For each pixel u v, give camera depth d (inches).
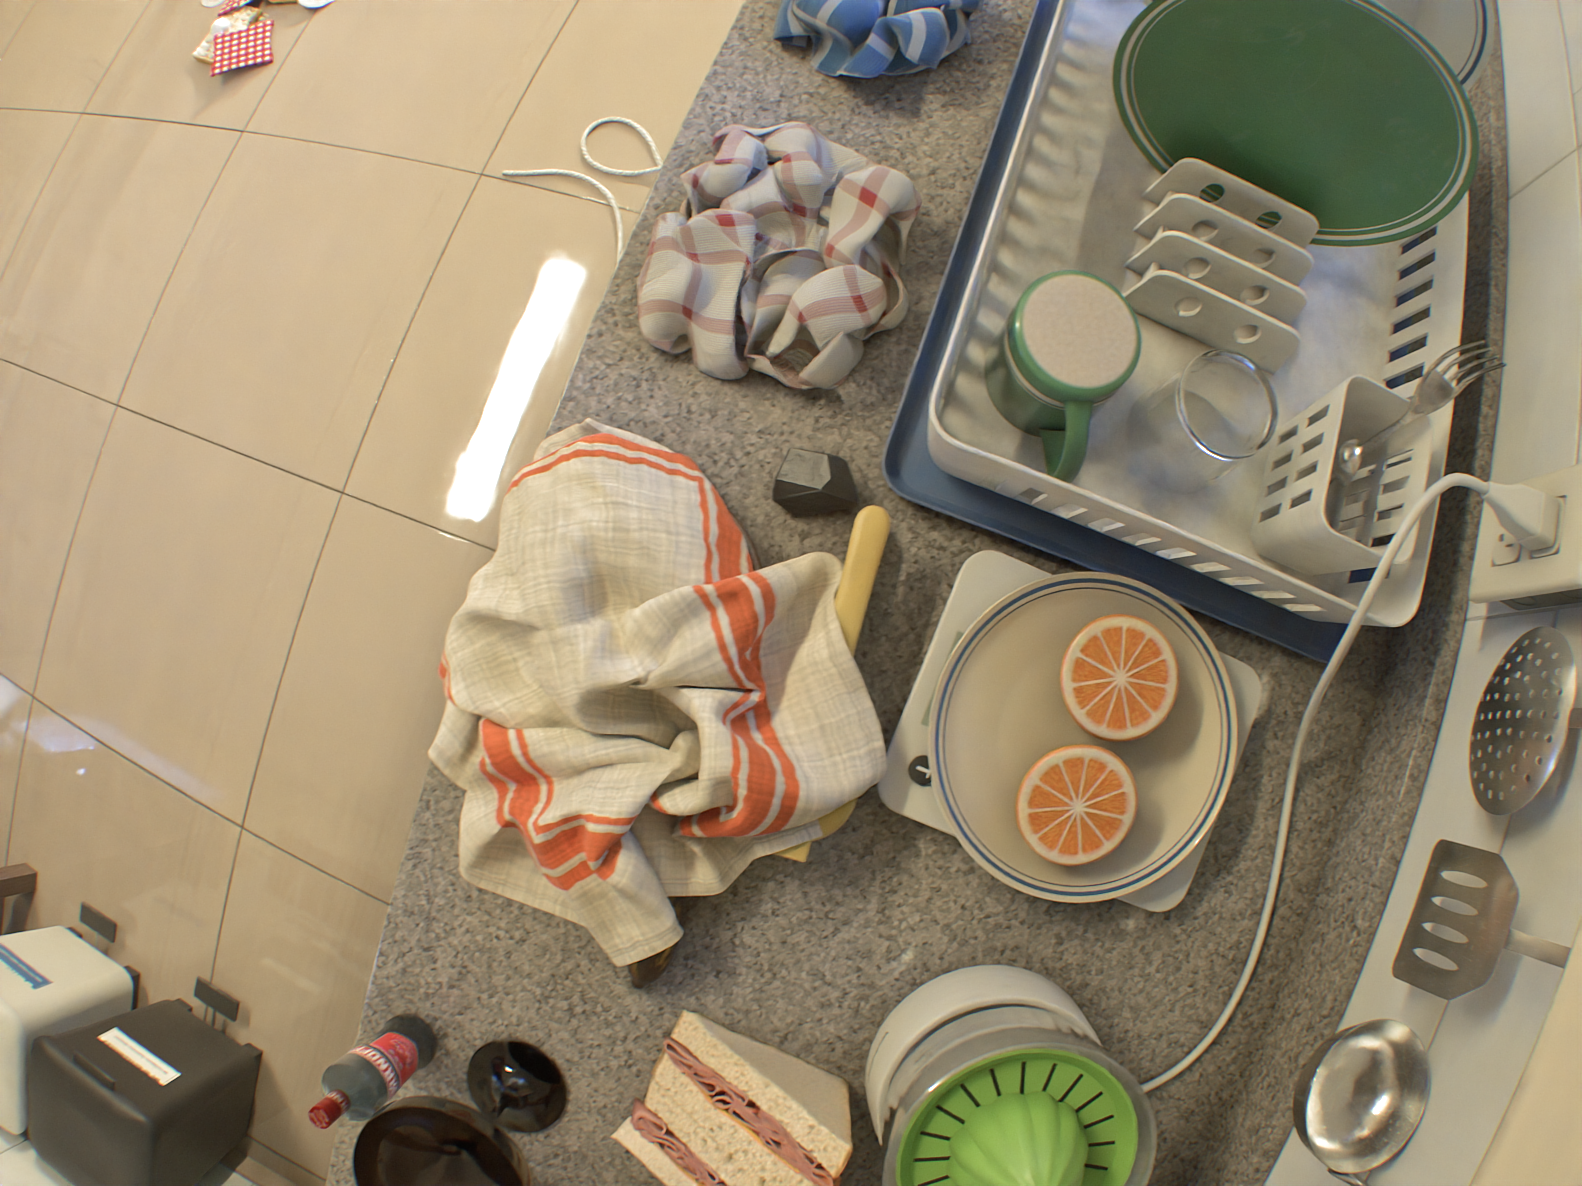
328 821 59.83
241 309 62.45
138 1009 53.15
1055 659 23.69
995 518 24.79
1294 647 24.02
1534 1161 2.52
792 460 24.13
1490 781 16.90
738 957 24.23
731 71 25.92
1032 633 23.61
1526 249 21.51
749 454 25.10
